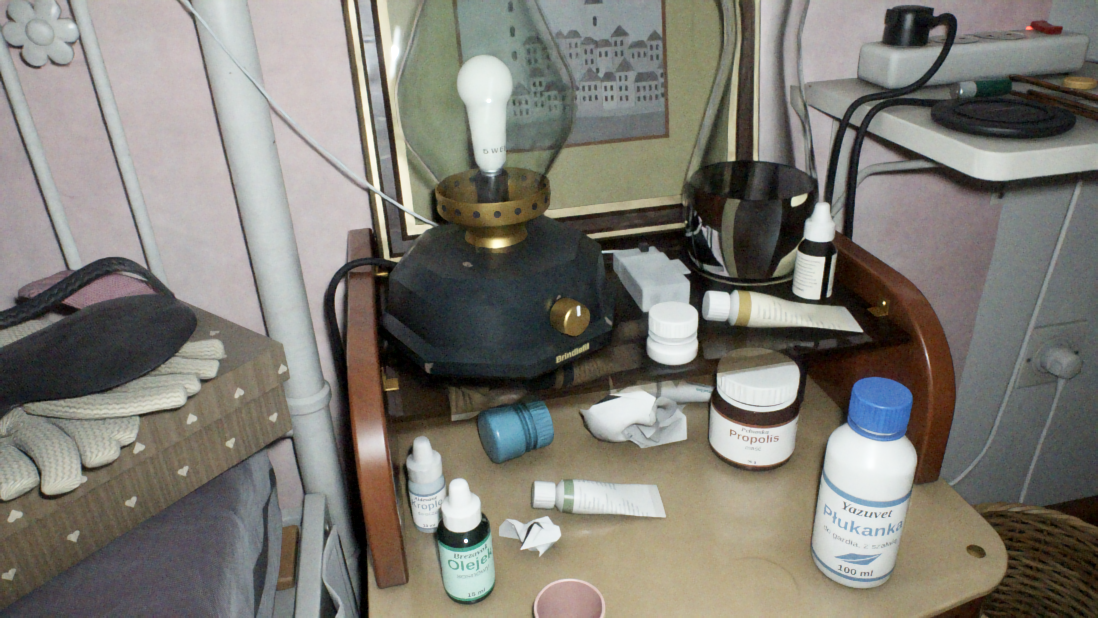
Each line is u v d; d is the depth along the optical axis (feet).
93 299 1.690
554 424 2.050
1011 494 3.522
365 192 2.271
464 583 1.503
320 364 2.305
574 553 1.645
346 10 1.912
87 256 2.183
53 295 1.570
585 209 2.179
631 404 1.866
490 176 1.642
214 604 1.483
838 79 2.429
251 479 1.882
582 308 1.574
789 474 1.839
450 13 1.978
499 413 1.875
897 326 1.765
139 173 2.117
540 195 1.621
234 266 2.286
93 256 2.186
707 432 1.994
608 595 1.543
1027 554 2.767
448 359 1.592
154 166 2.117
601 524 1.718
